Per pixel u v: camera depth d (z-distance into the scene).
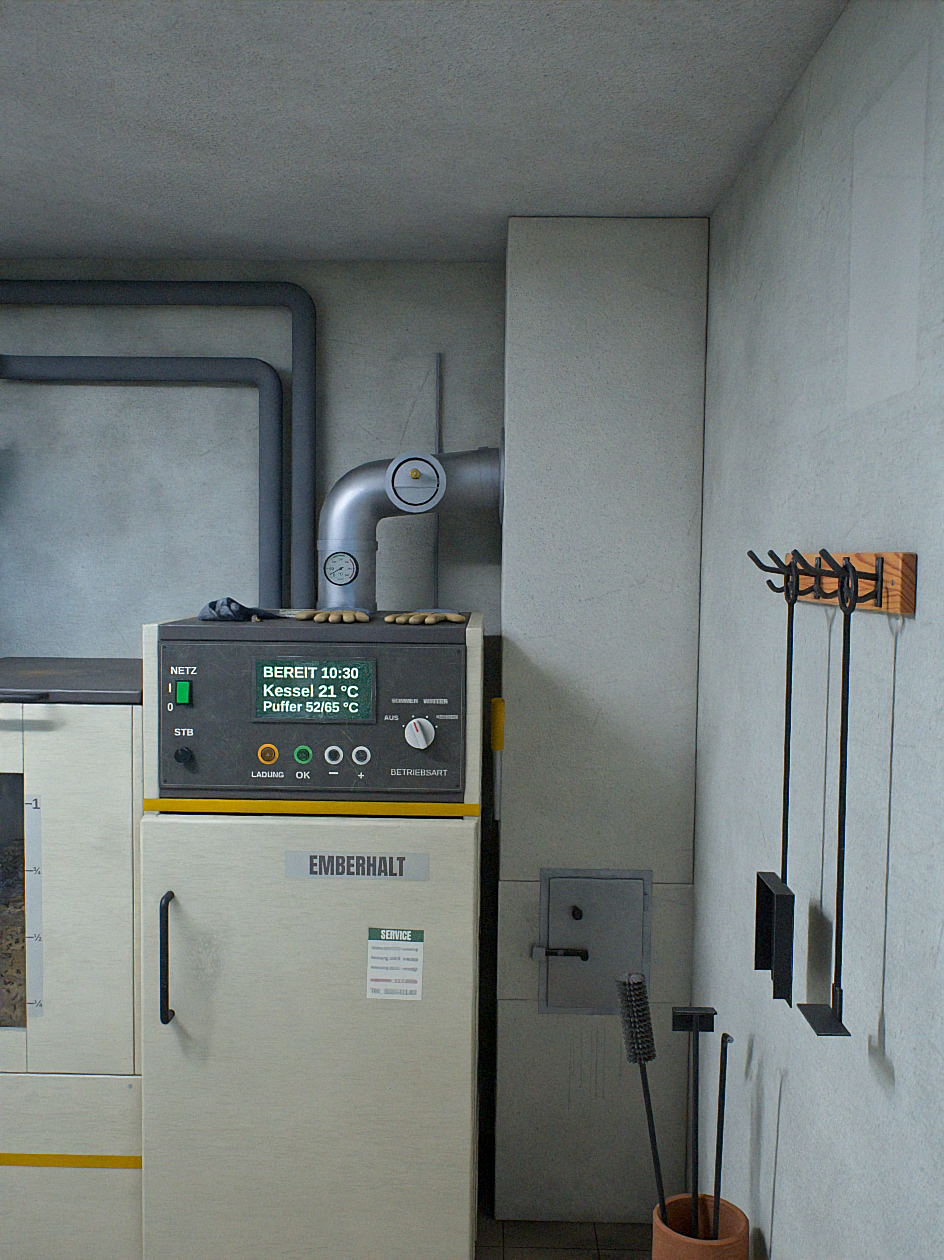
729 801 2.235
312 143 2.097
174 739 2.216
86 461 2.979
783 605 1.843
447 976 2.197
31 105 1.935
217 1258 2.242
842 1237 1.498
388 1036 2.207
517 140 2.070
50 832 2.246
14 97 1.901
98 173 2.278
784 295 1.864
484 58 1.731
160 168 2.244
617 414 2.548
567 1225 2.653
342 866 2.188
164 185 2.348
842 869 1.349
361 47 1.698
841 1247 1.502
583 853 2.610
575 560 2.570
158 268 2.945
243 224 2.619
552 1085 2.645
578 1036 2.637
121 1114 2.278
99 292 2.875
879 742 1.382
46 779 2.239
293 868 2.190
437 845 2.182
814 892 1.647
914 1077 1.255
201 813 2.298
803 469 1.736
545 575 2.573
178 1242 2.242
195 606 2.997
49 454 2.980
